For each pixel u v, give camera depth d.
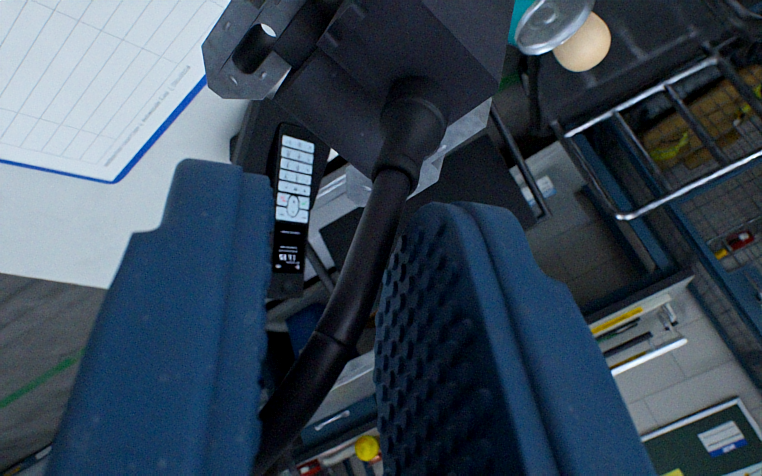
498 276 0.059
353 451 2.255
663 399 2.301
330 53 0.096
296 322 2.515
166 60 0.383
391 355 0.080
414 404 0.068
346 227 1.028
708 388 2.242
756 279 1.763
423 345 0.067
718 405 2.207
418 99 0.093
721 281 1.826
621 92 1.729
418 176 0.088
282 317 2.520
